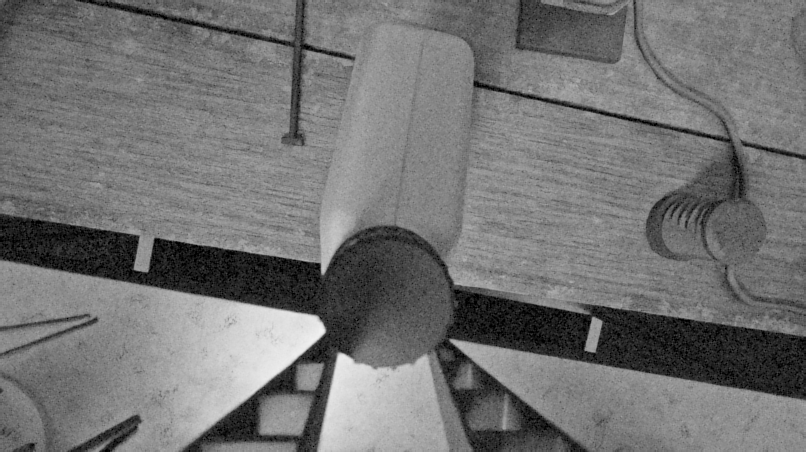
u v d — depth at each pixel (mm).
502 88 362
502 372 415
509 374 416
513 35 355
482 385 92
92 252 936
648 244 382
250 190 336
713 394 446
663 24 371
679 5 372
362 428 401
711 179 386
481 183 359
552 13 346
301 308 408
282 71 334
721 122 384
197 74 326
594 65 365
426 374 406
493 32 353
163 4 320
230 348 382
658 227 371
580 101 366
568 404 426
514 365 416
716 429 449
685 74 376
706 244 319
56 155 317
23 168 315
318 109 339
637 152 375
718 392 447
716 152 385
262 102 333
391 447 406
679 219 354
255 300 402
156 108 324
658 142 377
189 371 378
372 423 402
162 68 323
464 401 82
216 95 329
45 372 363
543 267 371
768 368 1171
